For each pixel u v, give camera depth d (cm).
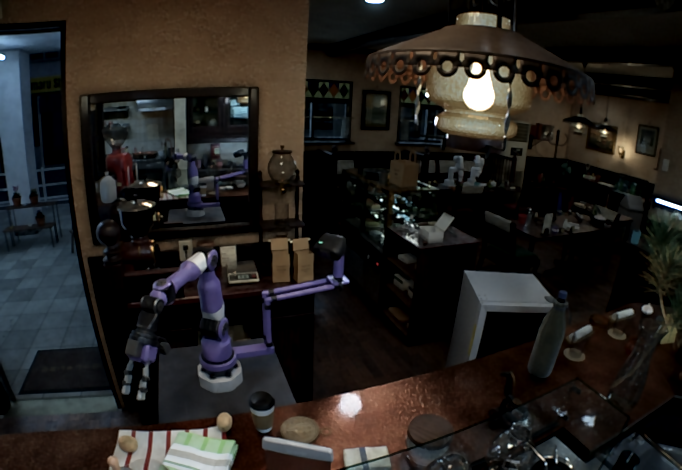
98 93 163.4
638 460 104.4
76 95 159.2
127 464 78.5
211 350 116.4
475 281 230.6
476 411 105.2
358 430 98.6
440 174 663.8
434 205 510.8
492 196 667.2
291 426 97.8
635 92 497.4
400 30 354.5
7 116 433.4
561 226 430.3
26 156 464.3
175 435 90.6
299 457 80.6
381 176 347.5
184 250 202.6
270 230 220.0
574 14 179.7
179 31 168.2
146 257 169.5
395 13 306.1
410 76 86.1
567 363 125.0
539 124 683.8
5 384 196.7
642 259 301.3
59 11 142.0
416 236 302.7
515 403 95.1
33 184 493.5
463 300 241.1
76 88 158.1
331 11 313.2
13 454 72.8
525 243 562.3
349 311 362.0
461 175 580.1
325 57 544.5
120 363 210.5
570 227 426.2
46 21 141.2
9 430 180.0
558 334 112.1
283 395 119.7
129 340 79.4
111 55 159.7
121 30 157.3
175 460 81.0
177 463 80.3
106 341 202.9
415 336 308.1
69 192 172.6
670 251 84.3
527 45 53.1
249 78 188.9
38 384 221.5
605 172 693.2
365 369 282.6
